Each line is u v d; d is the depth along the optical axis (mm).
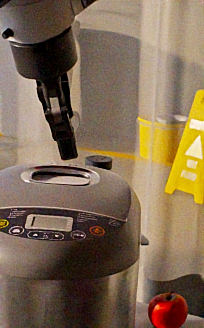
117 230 1024
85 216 1037
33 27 882
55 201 1062
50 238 986
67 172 1169
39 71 922
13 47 921
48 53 910
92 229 1014
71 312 984
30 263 968
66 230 1004
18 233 995
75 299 981
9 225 1012
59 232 999
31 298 976
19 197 1073
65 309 981
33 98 5627
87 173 1161
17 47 914
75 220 1026
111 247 1001
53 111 924
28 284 972
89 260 979
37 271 967
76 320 989
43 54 909
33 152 5486
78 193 1086
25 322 986
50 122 933
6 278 979
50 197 1071
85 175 1163
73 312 985
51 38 909
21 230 1001
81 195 1082
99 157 1325
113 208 1068
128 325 1054
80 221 1025
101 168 1197
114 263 997
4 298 987
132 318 1065
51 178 1156
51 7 877
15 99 5702
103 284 992
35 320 983
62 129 950
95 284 986
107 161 1303
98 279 986
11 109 5743
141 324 1401
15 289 978
